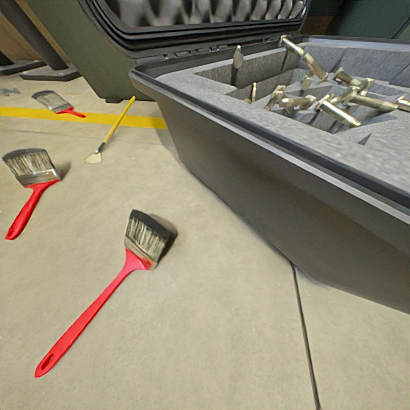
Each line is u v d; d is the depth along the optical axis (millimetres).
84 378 92
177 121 108
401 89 170
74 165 225
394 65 177
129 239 132
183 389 89
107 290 117
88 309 109
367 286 62
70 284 124
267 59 176
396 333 102
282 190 64
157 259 119
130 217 128
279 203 73
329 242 63
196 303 115
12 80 549
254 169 71
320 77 180
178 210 170
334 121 161
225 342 101
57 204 178
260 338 102
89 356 98
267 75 200
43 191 191
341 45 205
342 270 69
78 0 82
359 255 54
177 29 121
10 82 531
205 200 179
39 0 243
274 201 76
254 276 126
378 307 112
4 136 285
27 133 291
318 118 146
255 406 84
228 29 151
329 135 56
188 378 91
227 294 118
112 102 382
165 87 77
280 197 69
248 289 120
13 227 153
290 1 196
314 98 125
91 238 150
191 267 131
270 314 110
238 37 168
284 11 201
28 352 99
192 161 150
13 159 181
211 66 134
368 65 192
